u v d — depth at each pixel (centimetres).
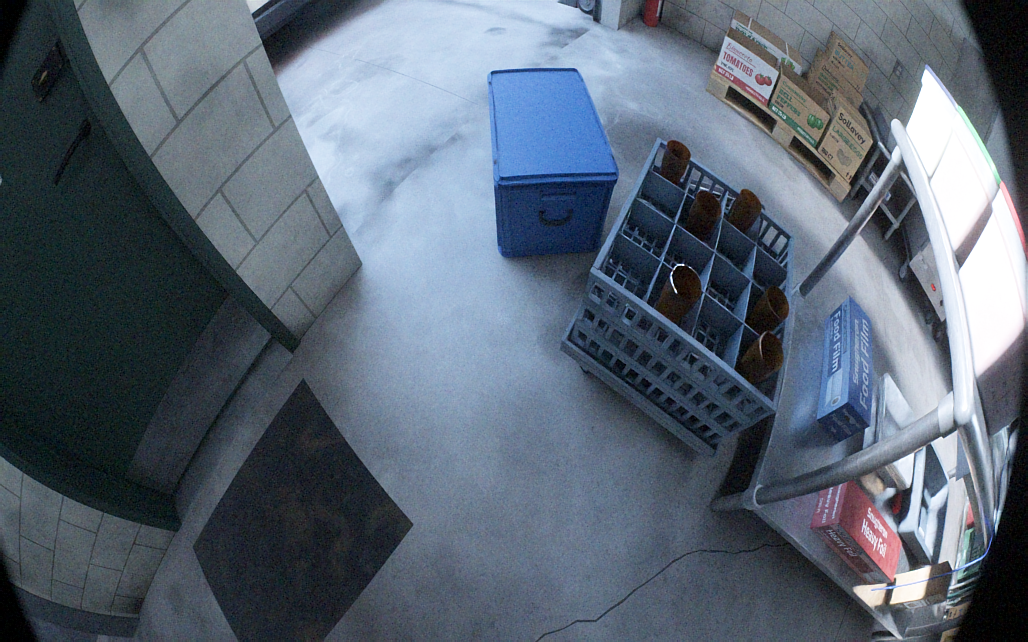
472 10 231.4
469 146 151.3
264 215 80.7
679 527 81.9
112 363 52.7
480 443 97.5
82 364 41.3
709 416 70.5
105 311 47.4
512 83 119.1
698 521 81.7
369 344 112.6
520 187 98.2
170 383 76.4
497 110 111.5
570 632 72.8
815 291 109.8
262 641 67.6
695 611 69.8
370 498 90.5
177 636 60.0
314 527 86.3
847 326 62.9
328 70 207.3
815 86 130.5
